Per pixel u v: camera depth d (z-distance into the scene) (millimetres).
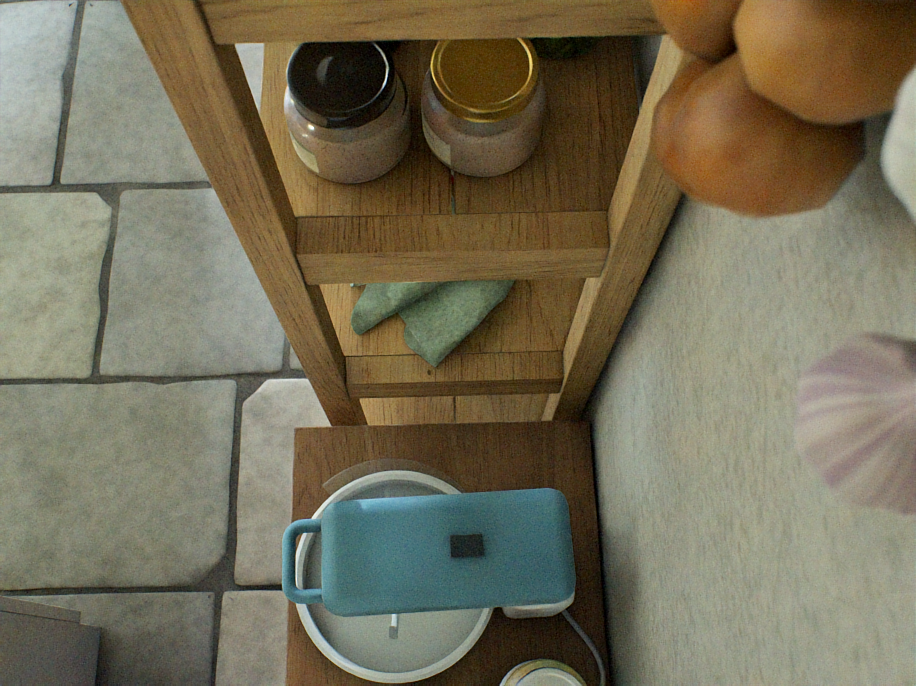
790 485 431
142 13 420
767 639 468
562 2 427
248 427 1819
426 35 446
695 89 292
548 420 1030
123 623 1690
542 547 779
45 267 1939
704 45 308
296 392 1843
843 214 366
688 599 625
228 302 1912
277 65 725
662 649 708
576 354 880
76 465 1791
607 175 692
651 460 731
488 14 433
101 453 1800
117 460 1795
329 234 675
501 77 628
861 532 357
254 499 1769
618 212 637
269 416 1826
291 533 805
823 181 279
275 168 600
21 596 1708
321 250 670
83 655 1603
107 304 1913
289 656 942
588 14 435
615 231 650
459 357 970
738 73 281
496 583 768
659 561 711
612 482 912
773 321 448
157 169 2021
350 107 619
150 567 1724
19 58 2122
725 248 523
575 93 717
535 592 768
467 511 789
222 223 1976
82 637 1600
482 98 622
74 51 2133
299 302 742
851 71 229
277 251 654
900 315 322
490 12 432
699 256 577
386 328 980
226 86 473
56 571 1721
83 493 1772
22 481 1780
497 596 768
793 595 431
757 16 242
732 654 529
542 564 774
